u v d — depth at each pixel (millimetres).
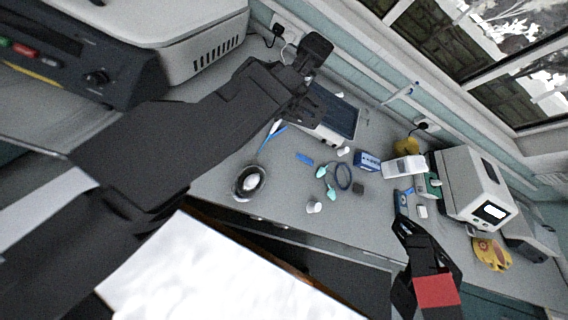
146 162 95
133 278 326
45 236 82
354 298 1077
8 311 76
